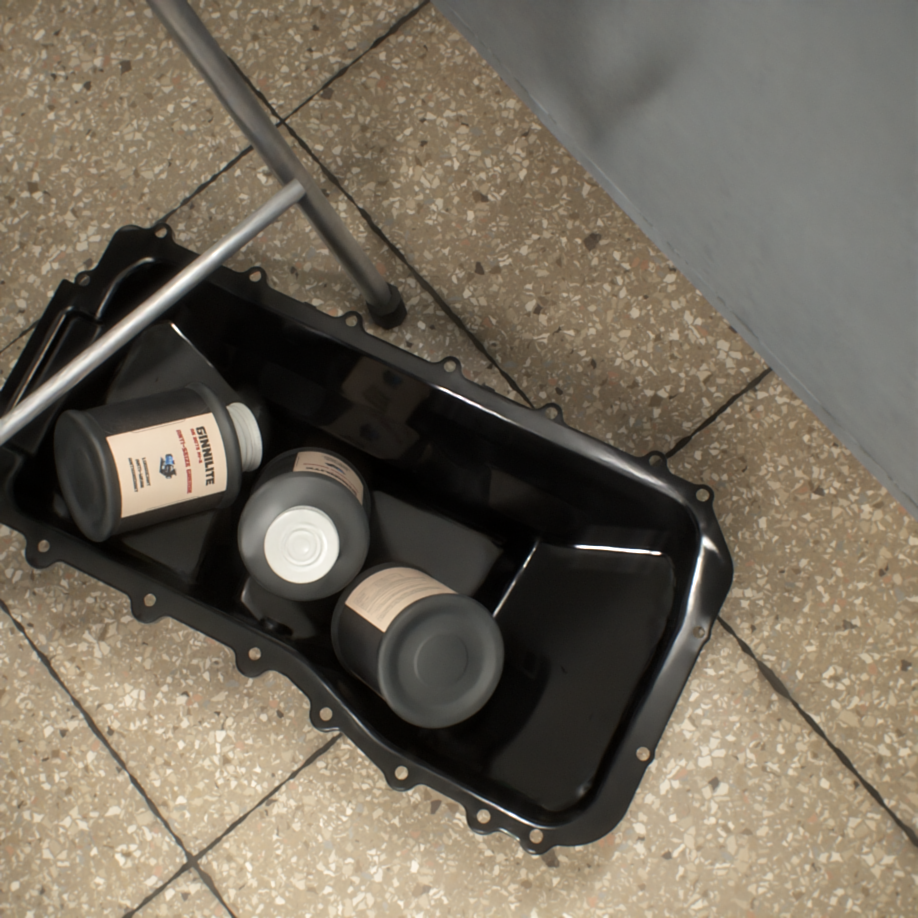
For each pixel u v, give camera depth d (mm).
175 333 1186
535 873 1144
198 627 1068
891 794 1129
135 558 1166
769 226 859
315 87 1292
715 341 1211
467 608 1062
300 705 1188
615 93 921
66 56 1322
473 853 1152
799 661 1155
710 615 1032
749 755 1145
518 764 1099
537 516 1135
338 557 1101
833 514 1174
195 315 1167
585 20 879
